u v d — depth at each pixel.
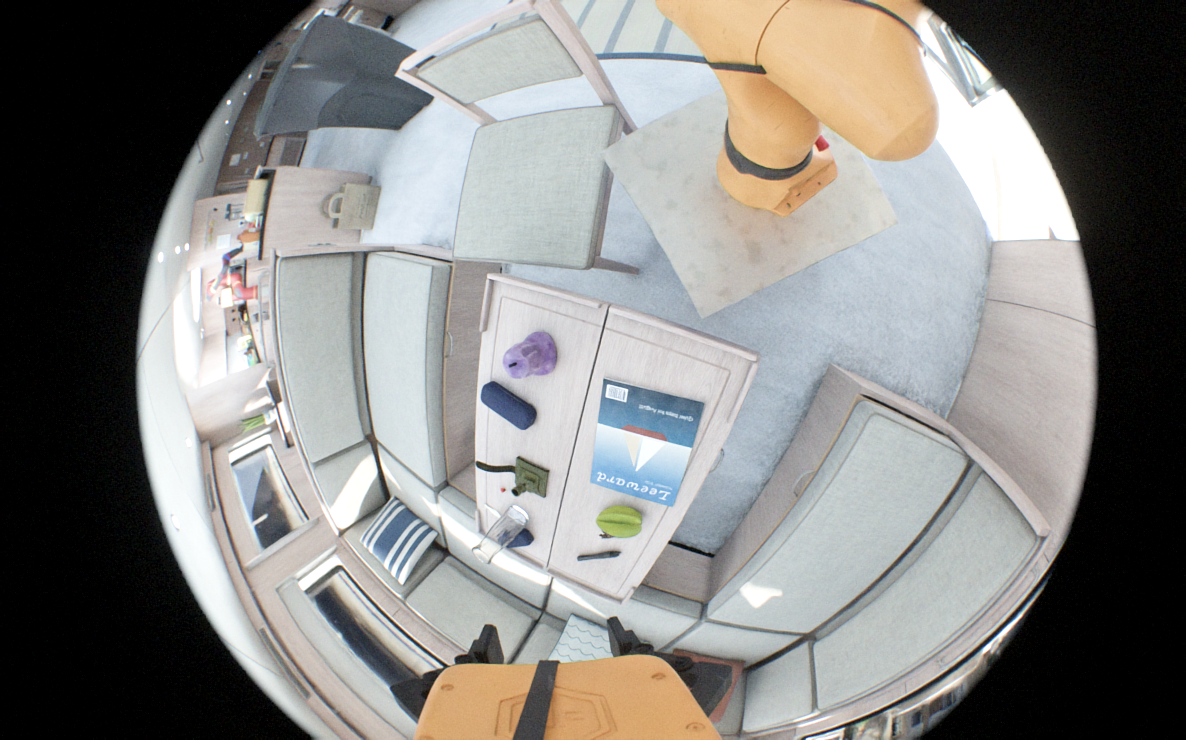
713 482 1.175
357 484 1.161
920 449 0.481
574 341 0.618
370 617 1.743
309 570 0.772
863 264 0.772
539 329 0.637
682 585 1.036
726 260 0.453
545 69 0.376
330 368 0.912
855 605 0.643
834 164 0.331
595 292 1.120
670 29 0.662
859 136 0.107
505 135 0.583
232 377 0.973
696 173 0.425
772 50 0.091
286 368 0.690
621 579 0.790
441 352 0.978
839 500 0.591
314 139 1.729
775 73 0.112
